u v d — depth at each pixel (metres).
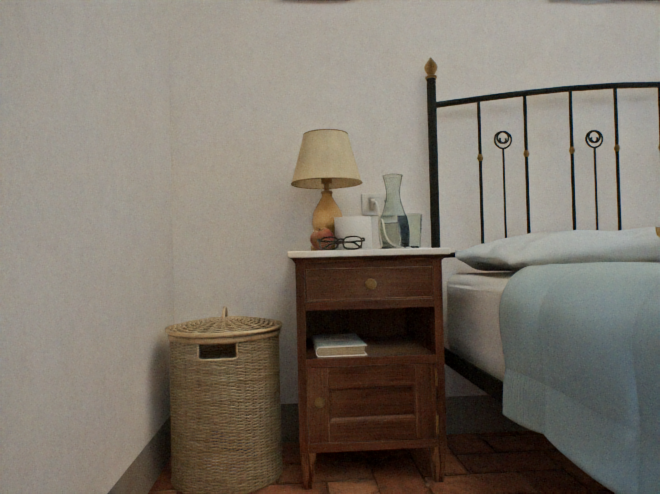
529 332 0.930
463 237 1.735
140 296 1.315
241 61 1.695
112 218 1.127
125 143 1.226
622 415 0.683
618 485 0.682
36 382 0.785
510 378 1.035
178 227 1.672
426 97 1.735
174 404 1.369
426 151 1.732
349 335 1.547
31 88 0.791
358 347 1.368
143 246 1.351
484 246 1.484
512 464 1.463
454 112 1.740
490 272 1.612
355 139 1.716
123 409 1.168
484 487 1.322
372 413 1.350
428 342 1.426
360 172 1.715
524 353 0.961
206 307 1.674
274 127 1.699
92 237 1.014
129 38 1.276
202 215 1.678
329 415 1.336
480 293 1.335
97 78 1.060
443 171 1.734
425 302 1.355
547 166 1.759
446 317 1.726
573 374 0.788
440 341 1.355
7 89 0.724
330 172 1.473
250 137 1.693
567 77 1.769
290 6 1.709
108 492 1.064
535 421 0.925
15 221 0.737
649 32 1.792
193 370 1.314
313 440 1.331
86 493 0.957
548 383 0.885
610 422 0.710
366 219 1.443
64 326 0.883
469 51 1.748
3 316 0.701
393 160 1.724
